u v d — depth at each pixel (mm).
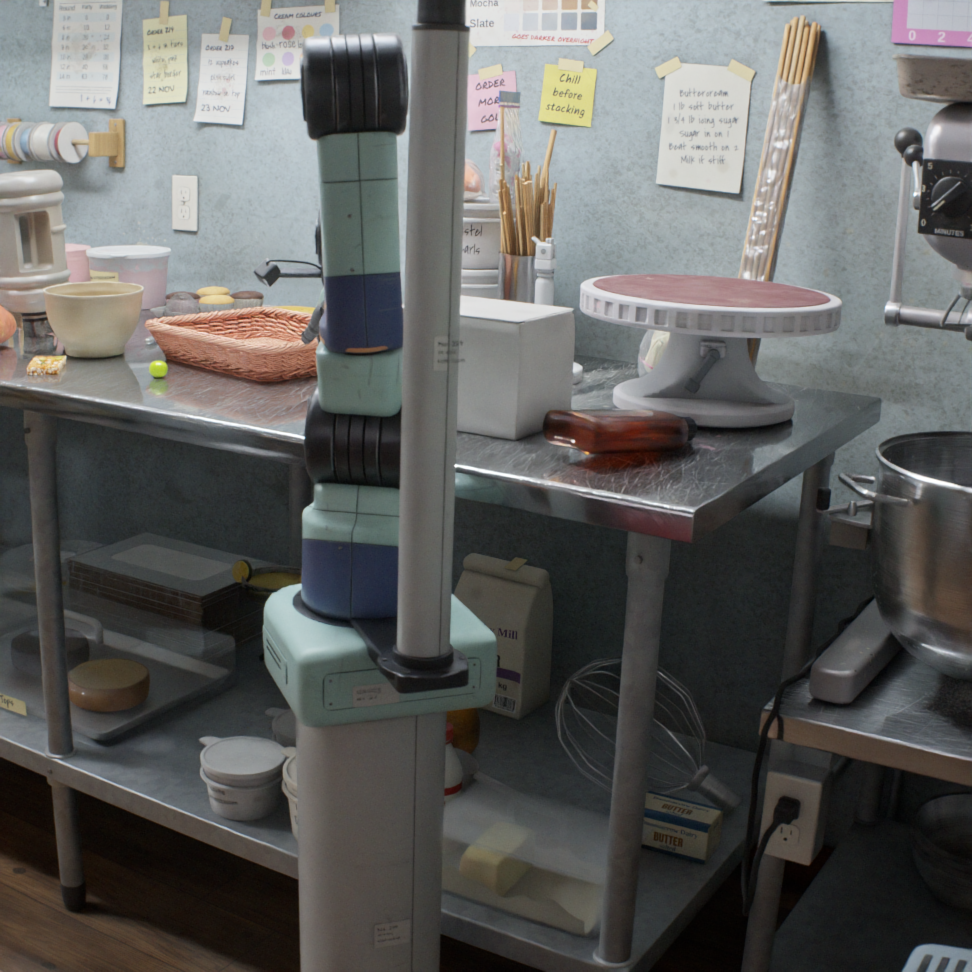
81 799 2634
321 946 1562
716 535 2383
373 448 1429
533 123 2394
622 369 2220
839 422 1902
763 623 2372
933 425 2146
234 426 1762
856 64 2084
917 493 1601
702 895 1882
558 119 2363
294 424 1769
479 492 1588
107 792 2108
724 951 2221
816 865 2398
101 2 2849
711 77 2208
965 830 2105
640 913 1807
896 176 2091
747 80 2179
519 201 2139
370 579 1457
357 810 1494
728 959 2199
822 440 1835
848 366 2199
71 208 3018
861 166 2117
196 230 2834
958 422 2124
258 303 2610
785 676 2185
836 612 2297
